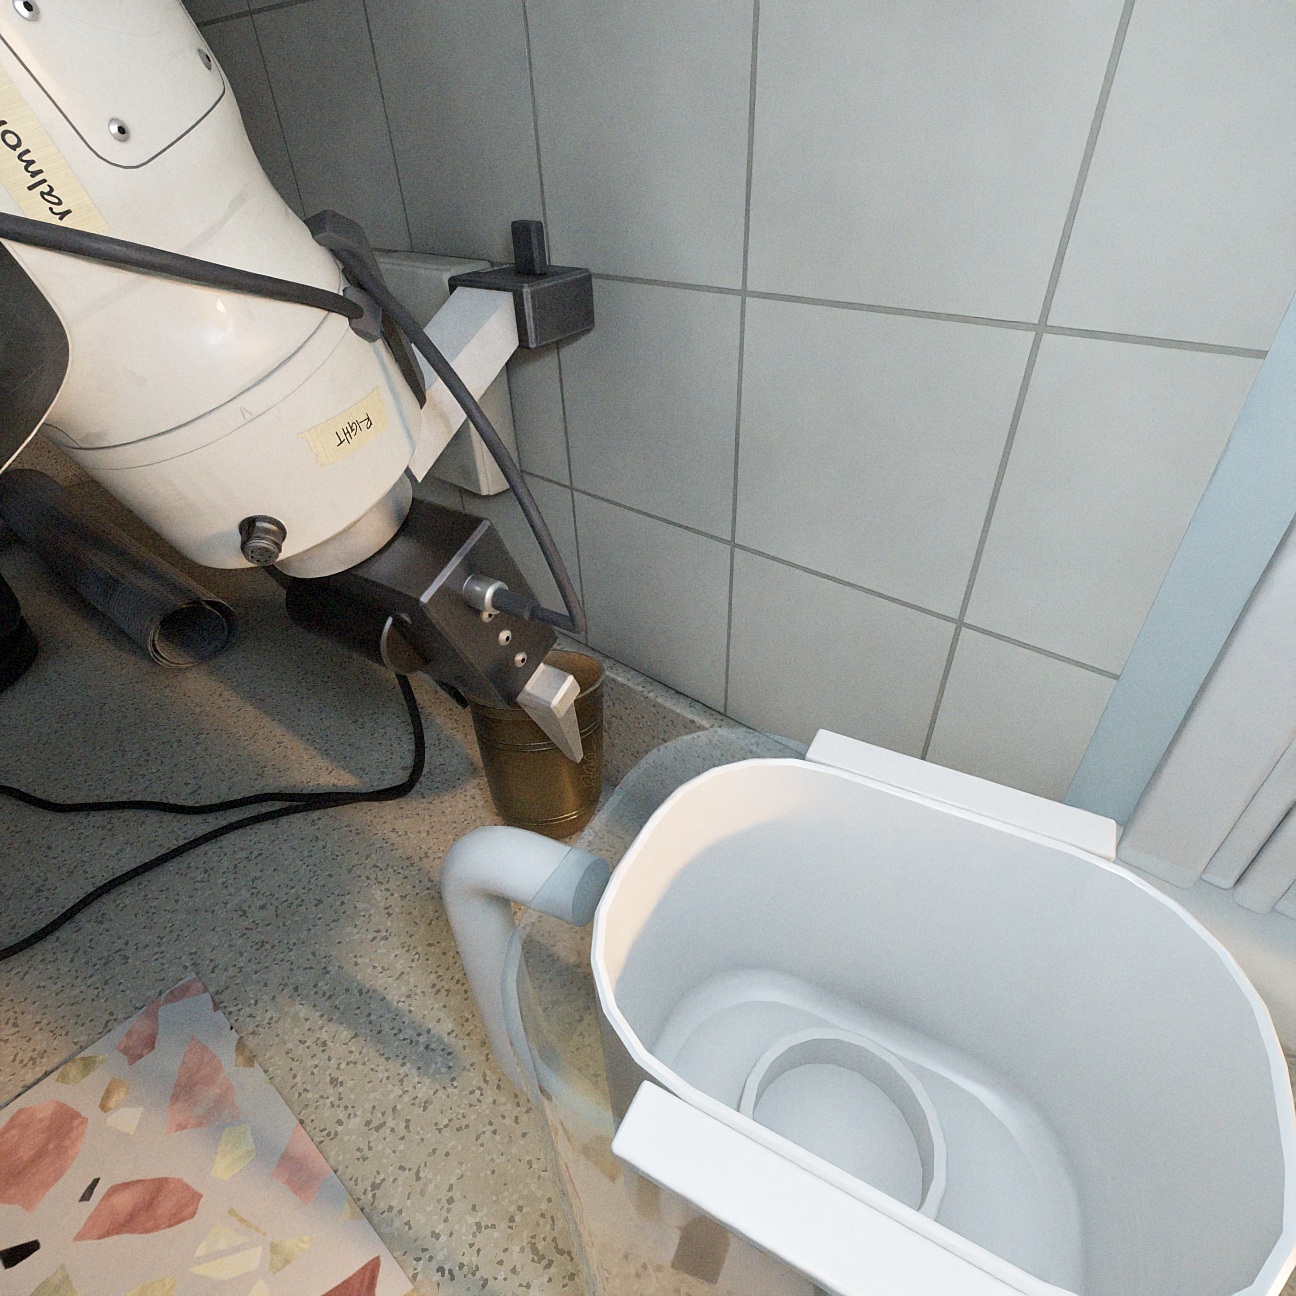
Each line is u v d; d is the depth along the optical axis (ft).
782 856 0.664
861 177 0.753
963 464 0.824
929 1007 0.688
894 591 0.962
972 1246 0.337
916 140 0.706
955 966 0.639
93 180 0.440
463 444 1.288
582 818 1.297
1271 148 0.557
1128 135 0.606
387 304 0.624
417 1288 0.931
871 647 1.030
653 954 0.630
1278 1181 0.361
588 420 1.189
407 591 0.734
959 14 0.640
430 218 1.208
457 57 1.017
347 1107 1.107
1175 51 0.566
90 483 3.175
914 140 0.707
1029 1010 0.619
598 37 0.868
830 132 0.752
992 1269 0.330
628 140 0.906
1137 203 0.622
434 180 1.161
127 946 1.339
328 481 0.640
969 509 0.844
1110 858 0.512
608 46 0.865
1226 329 0.623
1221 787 0.754
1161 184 0.607
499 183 1.075
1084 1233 0.587
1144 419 0.692
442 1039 1.186
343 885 1.435
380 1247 0.962
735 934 0.738
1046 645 0.860
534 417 1.274
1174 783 0.785
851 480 0.926
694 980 0.753
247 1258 0.957
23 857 1.514
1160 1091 0.507
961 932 0.612
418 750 1.509
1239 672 0.693
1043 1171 0.634
